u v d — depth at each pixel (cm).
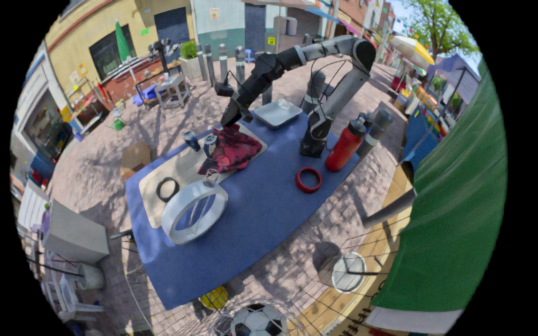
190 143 54.3
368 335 10.0
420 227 13.3
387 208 79.3
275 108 70.1
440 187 12.1
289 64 28.3
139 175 45.9
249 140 50.0
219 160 48.1
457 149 8.9
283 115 66.8
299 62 27.5
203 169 46.5
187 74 286.3
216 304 59.5
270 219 39.4
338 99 33.5
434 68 64.4
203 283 28.0
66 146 179.9
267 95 141.5
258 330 21.5
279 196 43.6
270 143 56.1
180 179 45.5
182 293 25.2
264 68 29.5
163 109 205.3
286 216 39.9
